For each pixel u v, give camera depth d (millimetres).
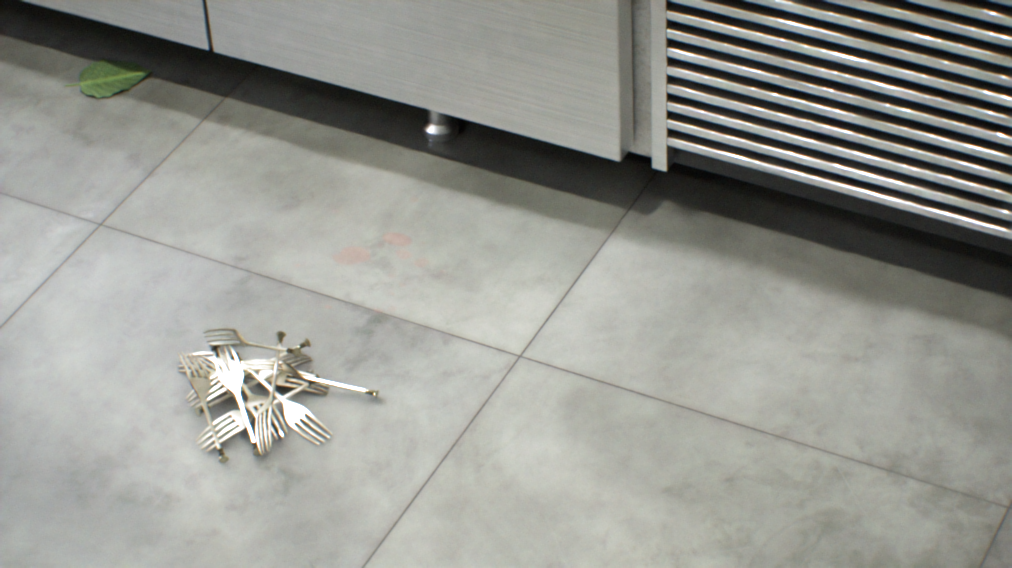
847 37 2641
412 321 2855
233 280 2929
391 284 2909
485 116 2945
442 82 2944
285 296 2901
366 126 3160
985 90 2597
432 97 2968
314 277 2926
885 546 2538
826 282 2875
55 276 2951
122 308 2898
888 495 2596
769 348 2789
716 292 2870
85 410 2760
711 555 2541
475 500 2621
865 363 2761
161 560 2571
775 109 2761
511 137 3126
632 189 3030
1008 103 2589
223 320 2872
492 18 2842
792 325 2818
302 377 2749
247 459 2686
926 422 2680
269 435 2664
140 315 2886
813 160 2771
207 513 2623
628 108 2859
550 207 3010
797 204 2992
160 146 3148
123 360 2825
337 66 3014
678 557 2541
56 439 2725
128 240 2999
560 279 2902
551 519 2594
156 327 2868
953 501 2583
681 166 3062
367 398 2755
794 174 2798
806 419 2694
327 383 2748
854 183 2774
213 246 2981
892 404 2706
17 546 2596
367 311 2873
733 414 2706
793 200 2999
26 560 2579
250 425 2729
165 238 2998
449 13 2870
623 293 2876
